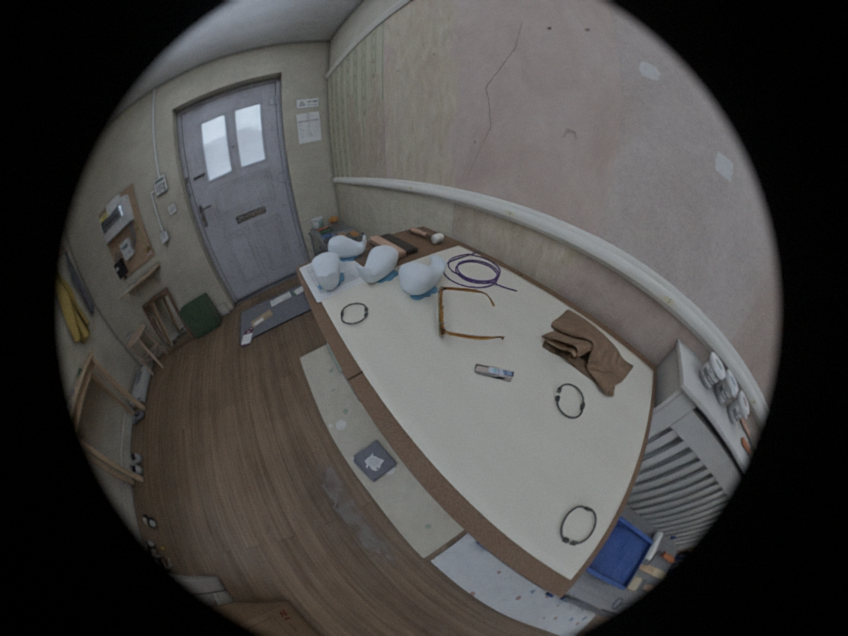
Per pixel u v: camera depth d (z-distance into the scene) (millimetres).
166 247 781
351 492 637
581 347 290
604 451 185
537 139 361
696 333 170
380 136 840
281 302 1620
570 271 474
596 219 351
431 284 456
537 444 222
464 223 725
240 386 970
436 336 386
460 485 193
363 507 588
